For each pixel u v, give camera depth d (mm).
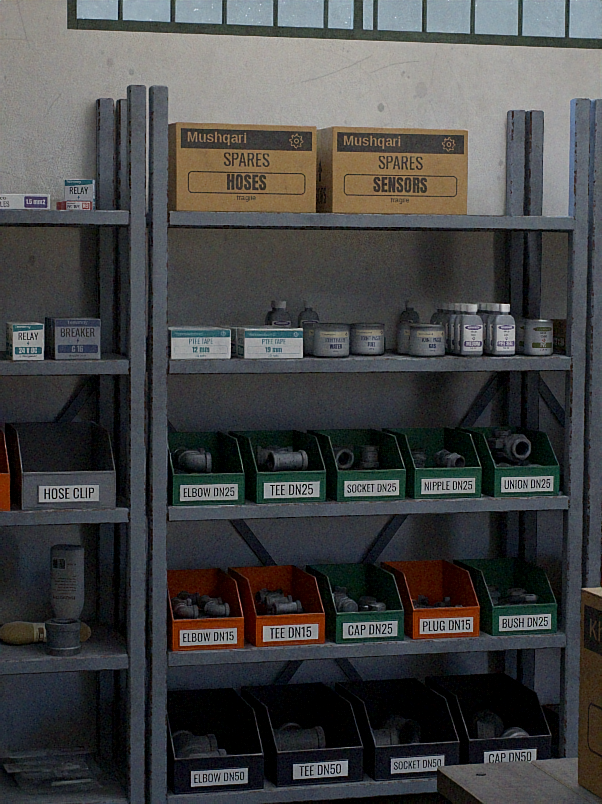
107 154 4289
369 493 4132
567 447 4247
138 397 3975
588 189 4203
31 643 4122
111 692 4380
